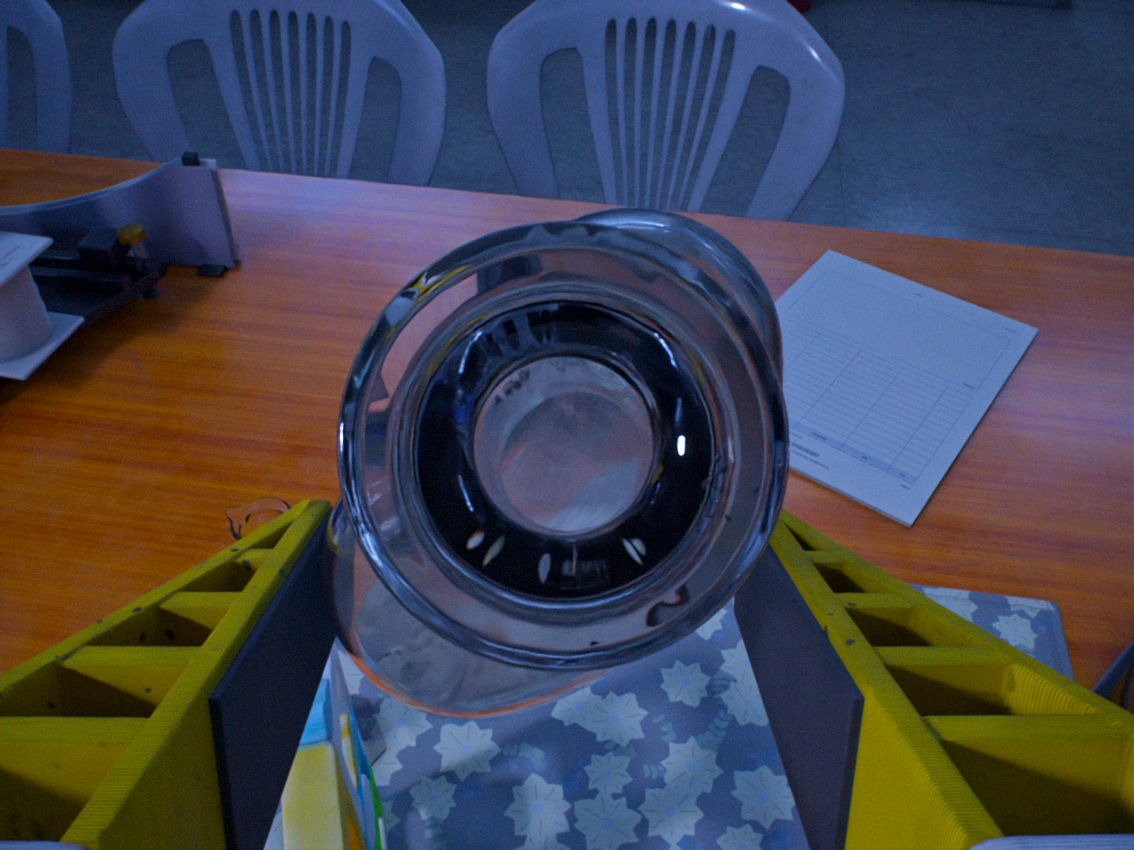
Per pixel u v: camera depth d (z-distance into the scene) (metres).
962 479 0.749
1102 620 0.654
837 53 3.276
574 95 2.994
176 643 0.102
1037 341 0.879
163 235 0.919
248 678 0.094
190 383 0.816
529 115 1.347
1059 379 0.840
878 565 0.686
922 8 3.607
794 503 0.728
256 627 0.099
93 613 0.644
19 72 3.062
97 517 0.705
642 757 0.575
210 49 1.332
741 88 1.313
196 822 0.082
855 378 0.829
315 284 0.923
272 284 0.922
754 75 3.129
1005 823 0.082
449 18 3.442
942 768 0.074
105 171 1.076
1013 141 2.827
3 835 0.079
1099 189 2.630
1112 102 3.041
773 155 1.323
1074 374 0.845
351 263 0.950
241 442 0.765
